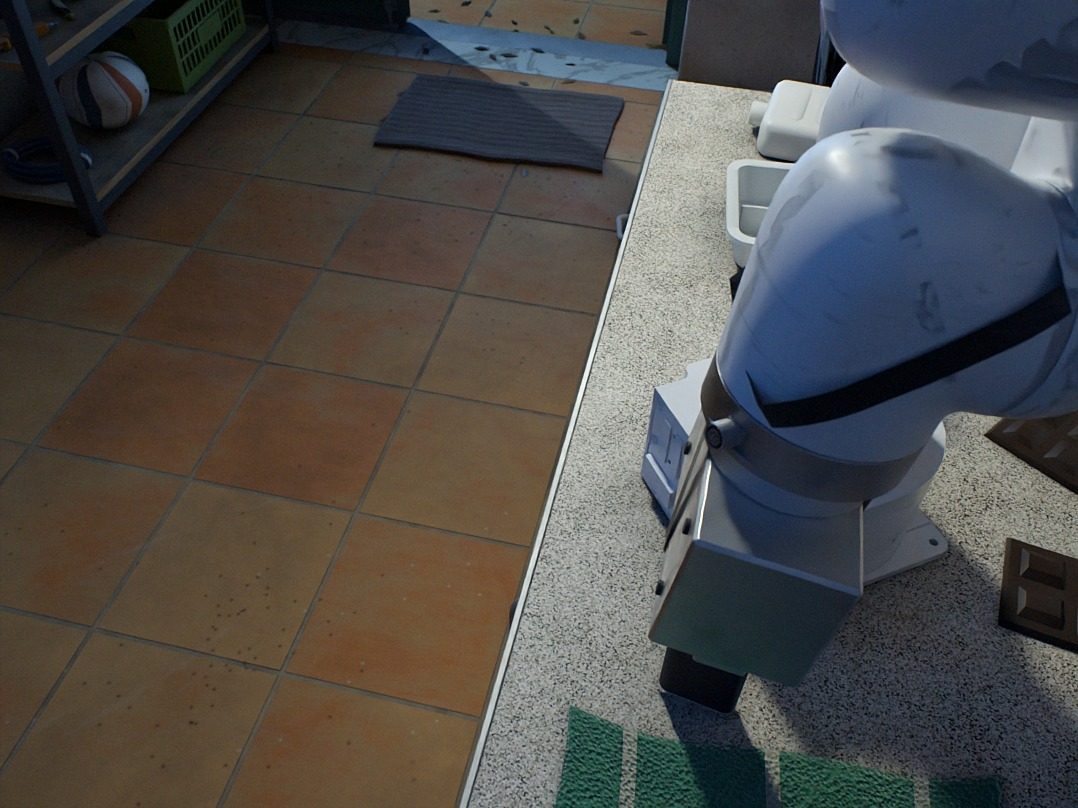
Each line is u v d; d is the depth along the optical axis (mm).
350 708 1424
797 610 320
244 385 1897
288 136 2565
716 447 313
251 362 1944
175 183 2394
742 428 310
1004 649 497
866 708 472
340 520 1668
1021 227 259
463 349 1986
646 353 651
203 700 1427
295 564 1601
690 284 705
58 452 1765
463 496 1712
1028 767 453
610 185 2433
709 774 443
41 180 2212
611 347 655
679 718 466
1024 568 526
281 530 1650
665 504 540
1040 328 262
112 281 2116
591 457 584
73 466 1741
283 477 1733
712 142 849
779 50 2626
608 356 648
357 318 2047
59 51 1986
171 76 2493
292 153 2505
